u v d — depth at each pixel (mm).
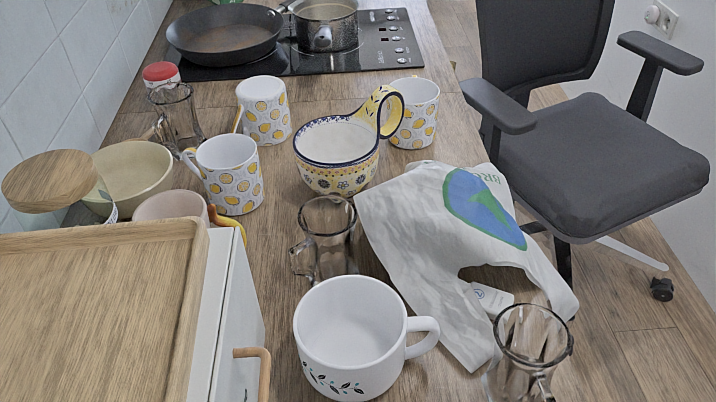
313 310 565
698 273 1747
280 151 862
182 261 451
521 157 1465
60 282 438
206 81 1038
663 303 1716
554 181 1385
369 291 570
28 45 695
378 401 541
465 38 3170
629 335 1632
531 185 1416
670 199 1402
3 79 638
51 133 736
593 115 1604
